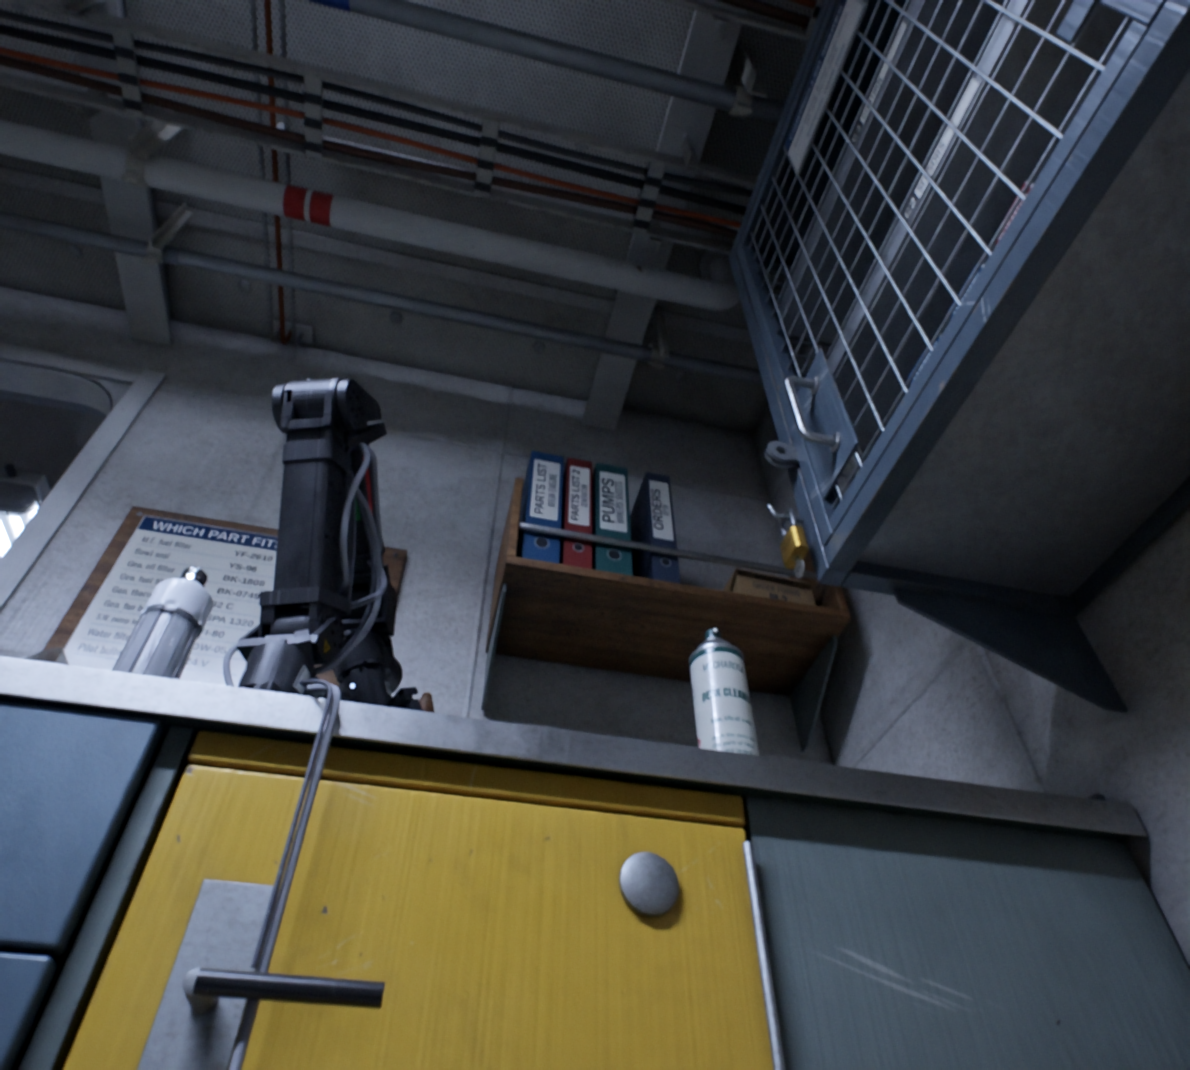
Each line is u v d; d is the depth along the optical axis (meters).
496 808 0.689
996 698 1.067
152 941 0.561
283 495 0.838
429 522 1.661
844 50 1.104
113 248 1.639
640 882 0.661
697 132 1.542
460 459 1.827
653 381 2.064
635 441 2.034
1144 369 0.733
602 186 1.718
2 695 0.655
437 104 1.420
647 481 1.549
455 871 0.643
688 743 1.420
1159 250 0.654
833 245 1.047
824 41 1.190
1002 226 0.696
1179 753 0.794
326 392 0.866
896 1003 0.657
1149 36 0.547
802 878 0.716
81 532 1.442
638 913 0.652
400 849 0.645
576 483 1.495
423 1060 0.547
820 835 0.752
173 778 0.653
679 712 1.463
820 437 0.920
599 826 0.699
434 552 1.605
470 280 1.868
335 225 1.579
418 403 1.939
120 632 1.298
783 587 1.438
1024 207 0.653
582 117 1.621
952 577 0.932
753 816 0.750
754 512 1.938
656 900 0.653
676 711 1.463
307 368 1.937
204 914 0.577
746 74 1.450
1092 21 0.772
